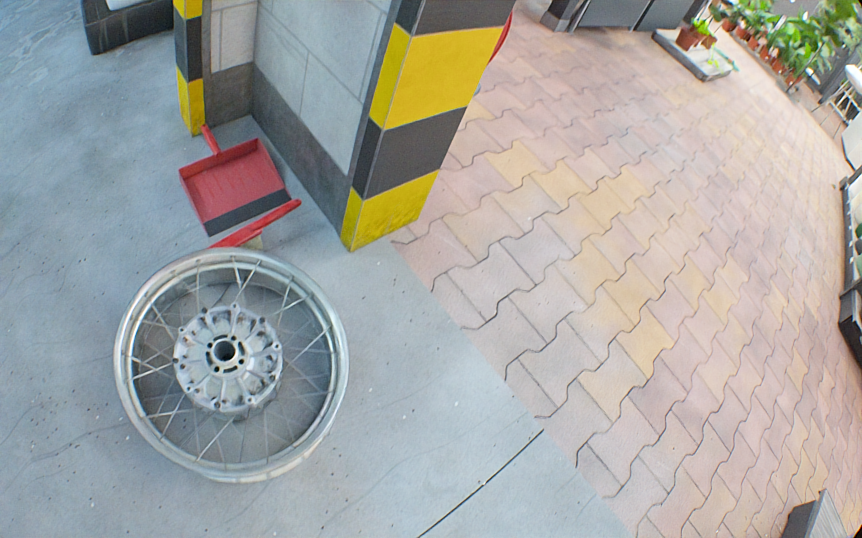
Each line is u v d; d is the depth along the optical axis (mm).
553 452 969
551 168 1510
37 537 510
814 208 2407
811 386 1375
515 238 1285
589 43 2314
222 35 966
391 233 1174
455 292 1132
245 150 1170
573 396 1063
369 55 729
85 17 1175
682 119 2166
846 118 6748
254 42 1055
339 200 1045
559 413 1028
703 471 1032
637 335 1225
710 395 1185
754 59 4665
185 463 637
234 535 694
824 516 862
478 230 1261
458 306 1113
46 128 1026
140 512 650
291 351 937
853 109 6678
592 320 1206
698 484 1005
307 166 1103
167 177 1072
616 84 2095
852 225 2315
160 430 757
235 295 965
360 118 825
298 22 851
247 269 906
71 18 1347
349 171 942
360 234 1061
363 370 961
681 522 930
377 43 699
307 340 961
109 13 1181
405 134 838
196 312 915
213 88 1088
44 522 539
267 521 731
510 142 1521
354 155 899
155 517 657
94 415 716
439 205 1271
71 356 757
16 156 940
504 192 1374
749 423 1171
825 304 1761
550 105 1745
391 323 1040
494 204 1334
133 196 1011
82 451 665
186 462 640
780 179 2354
